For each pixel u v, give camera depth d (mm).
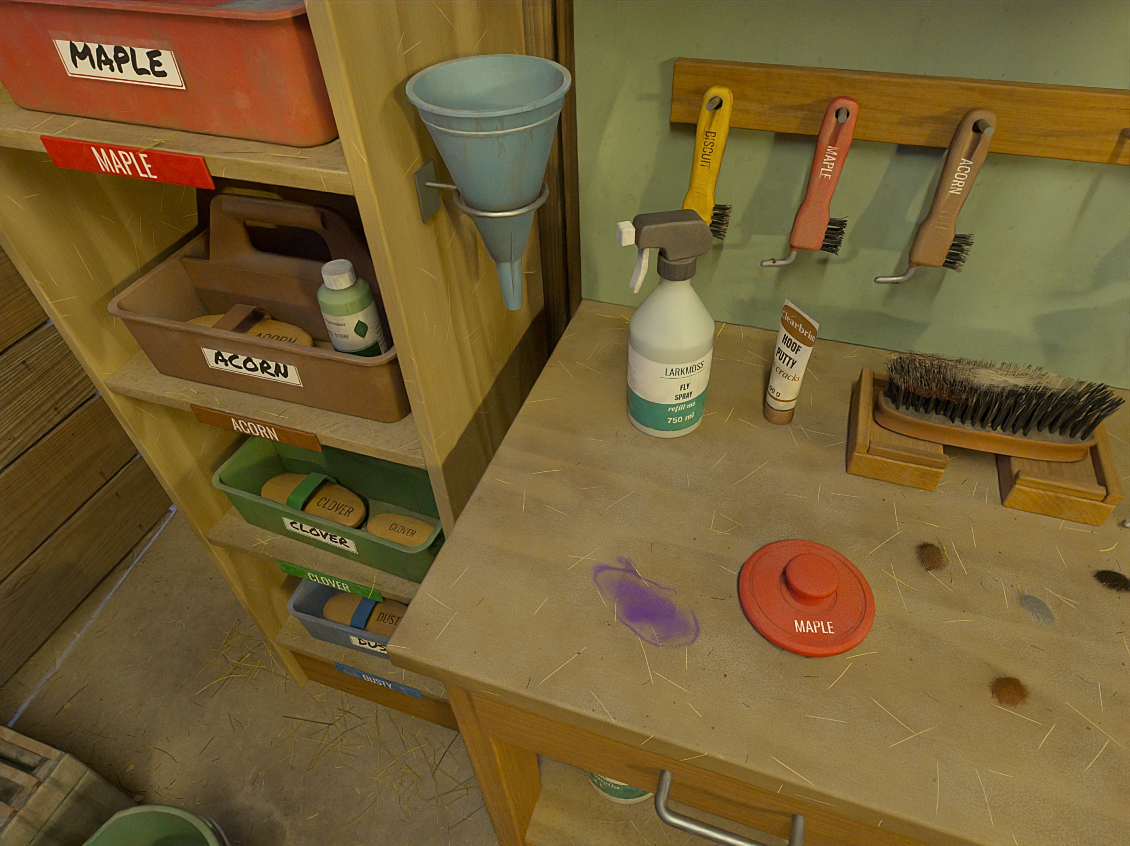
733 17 672
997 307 777
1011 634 587
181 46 556
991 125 627
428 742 1403
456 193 603
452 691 696
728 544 662
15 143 656
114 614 1638
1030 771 511
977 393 658
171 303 914
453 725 1400
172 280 910
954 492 697
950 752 522
